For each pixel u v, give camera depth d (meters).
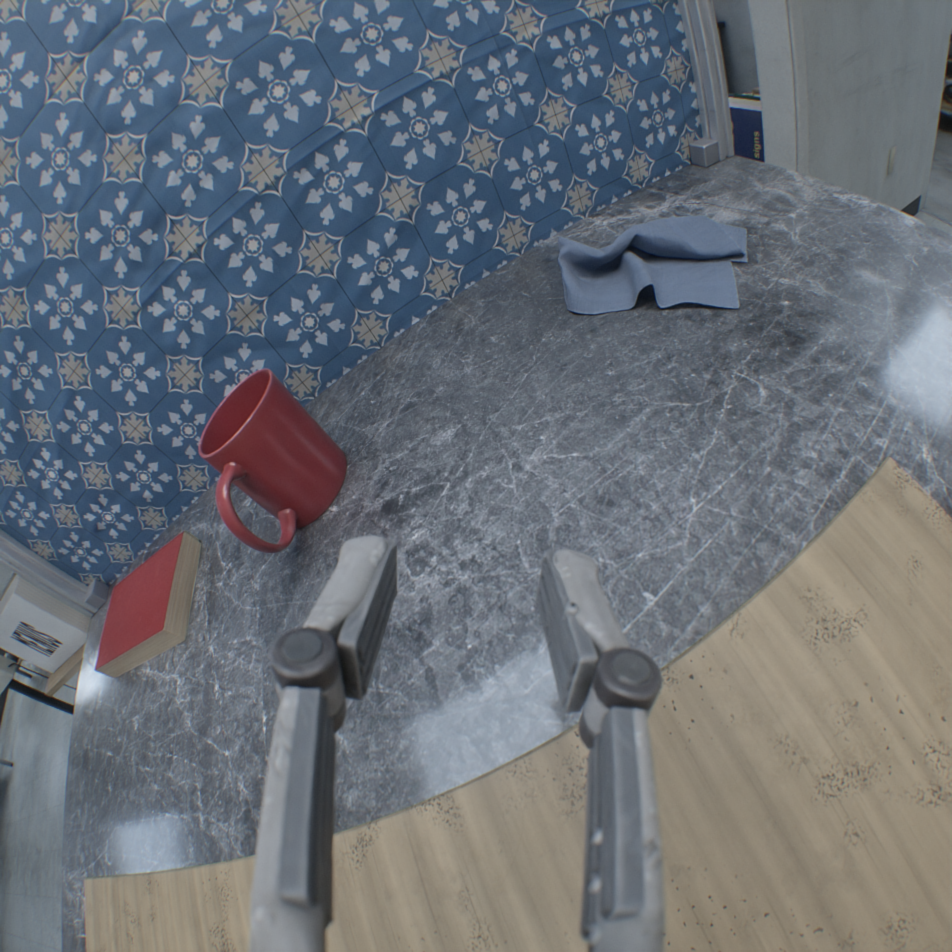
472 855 0.128
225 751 0.224
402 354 0.395
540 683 0.176
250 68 0.216
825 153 0.796
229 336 0.352
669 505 0.195
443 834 0.137
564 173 0.367
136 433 0.363
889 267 0.194
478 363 0.331
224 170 0.261
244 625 0.283
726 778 0.108
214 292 0.321
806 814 0.086
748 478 0.181
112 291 0.273
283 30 0.206
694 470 0.199
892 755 0.078
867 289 0.196
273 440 0.262
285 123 0.257
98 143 0.194
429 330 0.399
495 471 0.259
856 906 0.058
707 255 0.274
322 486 0.303
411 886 0.128
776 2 0.491
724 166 0.364
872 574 0.115
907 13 0.450
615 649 0.066
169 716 0.265
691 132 0.367
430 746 0.179
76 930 0.159
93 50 0.145
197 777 0.220
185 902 0.147
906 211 1.076
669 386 0.235
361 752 0.191
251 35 0.199
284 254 0.328
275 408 0.262
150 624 0.303
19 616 0.509
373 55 0.245
